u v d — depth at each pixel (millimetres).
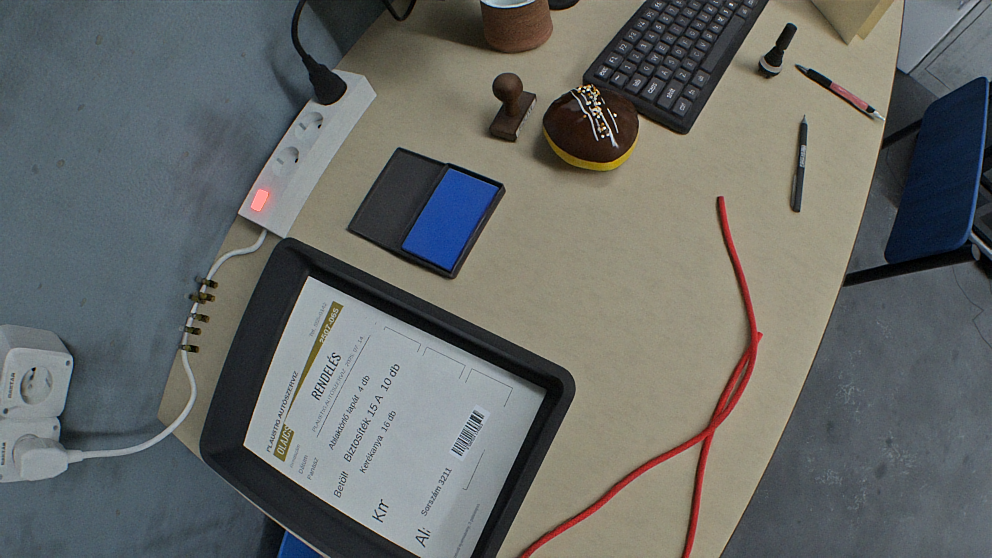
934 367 1183
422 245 425
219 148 361
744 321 435
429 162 439
